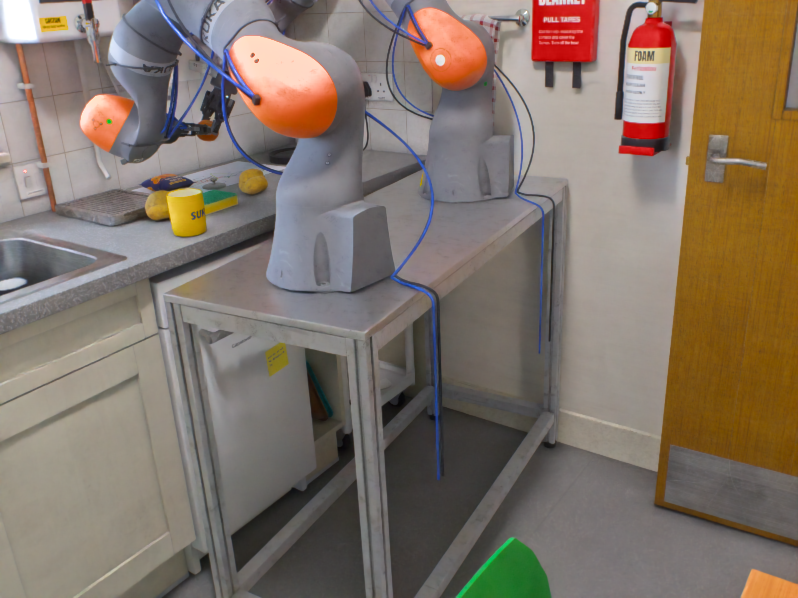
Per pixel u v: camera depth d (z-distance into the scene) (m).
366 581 1.497
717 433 2.017
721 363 1.946
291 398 2.116
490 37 1.949
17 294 1.450
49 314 1.452
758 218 1.778
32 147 1.975
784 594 0.894
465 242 1.691
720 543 2.045
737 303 1.872
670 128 1.999
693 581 1.922
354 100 1.410
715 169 1.788
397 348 2.809
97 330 1.590
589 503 2.228
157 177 2.138
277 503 2.298
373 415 1.345
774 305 1.826
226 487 1.967
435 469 2.422
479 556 2.045
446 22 1.861
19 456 1.496
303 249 1.448
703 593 1.883
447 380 2.722
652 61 1.838
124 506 1.734
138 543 1.788
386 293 1.432
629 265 2.195
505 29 2.172
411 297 1.410
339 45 2.518
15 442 1.484
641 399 2.318
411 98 2.426
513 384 2.581
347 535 2.148
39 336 1.485
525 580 0.930
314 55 1.347
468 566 2.011
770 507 2.006
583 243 2.256
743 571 1.945
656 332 2.216
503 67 2.214
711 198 1.820
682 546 2.042
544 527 2.140
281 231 1.473
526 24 2.124
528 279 2.407
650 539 2.073
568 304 2.354
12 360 1.448
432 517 2.204
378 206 1.437
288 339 1.368
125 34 1.569
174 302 1.477
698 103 1.762
